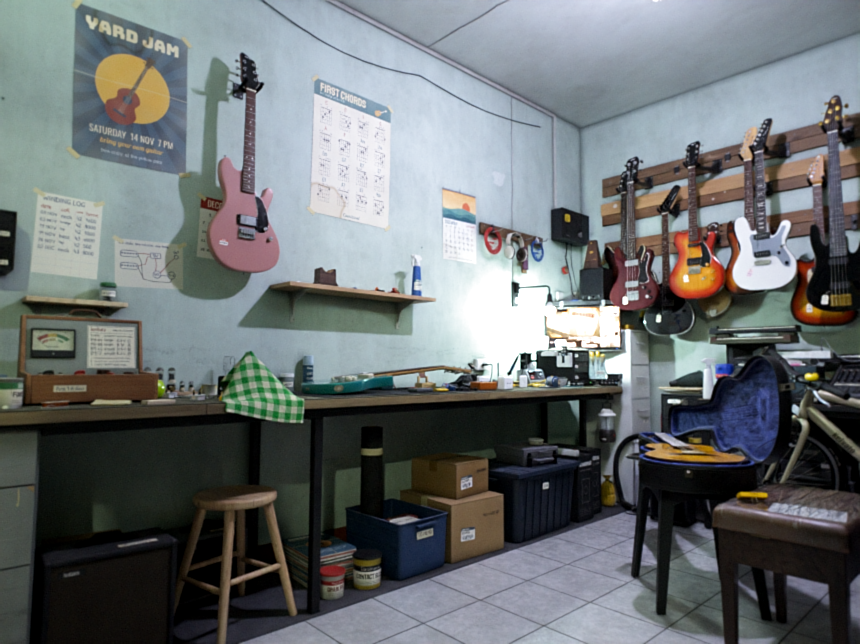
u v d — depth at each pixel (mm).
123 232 2258
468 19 3169
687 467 2070
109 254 2220
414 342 3277
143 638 1754
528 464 3126
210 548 2225
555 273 4274
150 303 2313
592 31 3276
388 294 2920
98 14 2236
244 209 2468
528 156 4119
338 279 2942
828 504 1788
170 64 2416
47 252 2080
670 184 4040
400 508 2869
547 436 4004
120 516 2199
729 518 1744
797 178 3444
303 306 2794
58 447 2073
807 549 1604
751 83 3684
